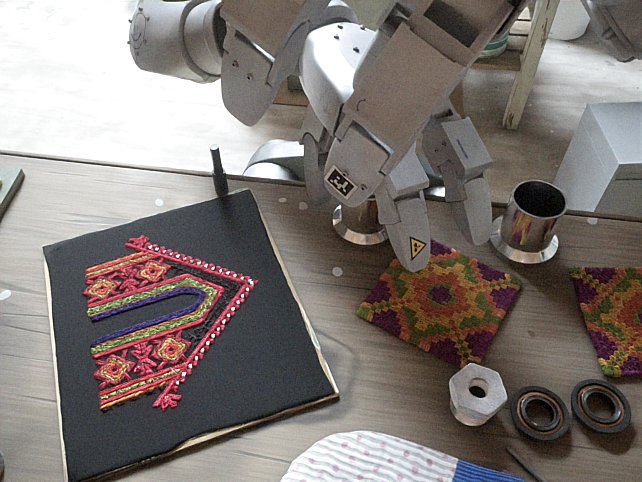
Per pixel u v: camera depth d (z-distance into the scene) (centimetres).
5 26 230.5
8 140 188.8
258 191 49.0
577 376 38.4
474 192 37.4
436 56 19.7
